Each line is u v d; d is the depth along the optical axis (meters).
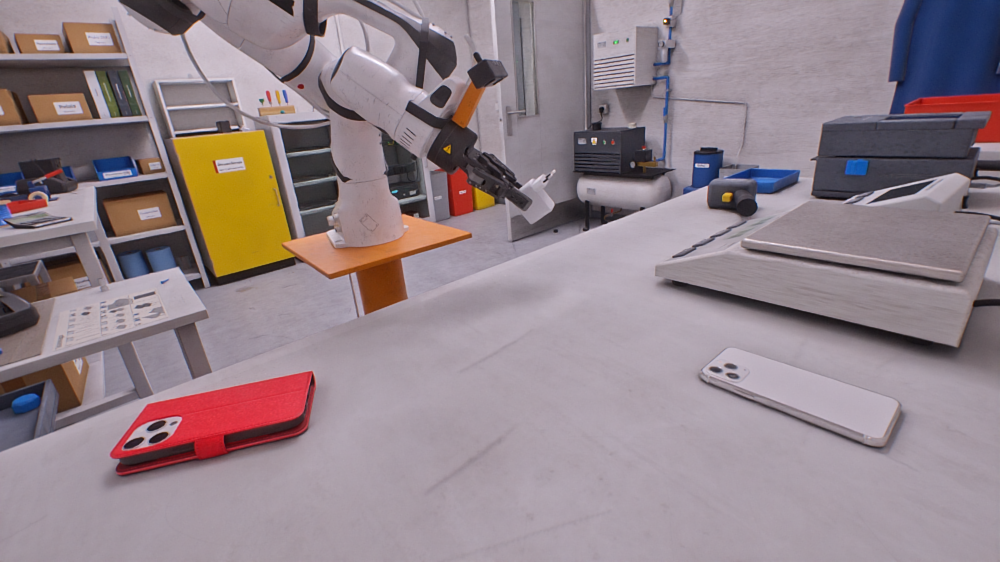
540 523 0.308
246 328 2.685
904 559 0.264
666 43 3.251
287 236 3.674
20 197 2.069
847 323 0.517
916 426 0.360
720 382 0.424
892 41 2.470
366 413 0.440
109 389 2.166
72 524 0.344
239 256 3.474
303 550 0.305
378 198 0.996
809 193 1.097
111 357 2.485
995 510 0.288
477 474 0.354
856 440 0.350
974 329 0.482
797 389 0.403
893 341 0.475
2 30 2.788
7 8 2.782
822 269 0.499
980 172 2.363
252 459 0.393
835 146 0.989
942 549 0.268
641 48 3.316
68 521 0.347
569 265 0.776
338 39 4.076
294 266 3.765
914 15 2.286
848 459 0.336
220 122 3.298
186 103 3.459
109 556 0.314
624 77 3.405
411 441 0.397
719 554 0.277
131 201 3.090
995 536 0.272
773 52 2.896
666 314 0.577
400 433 0.408
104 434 0.446
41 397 0.913
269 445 0.408
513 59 3.444
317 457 0.388
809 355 0.464
